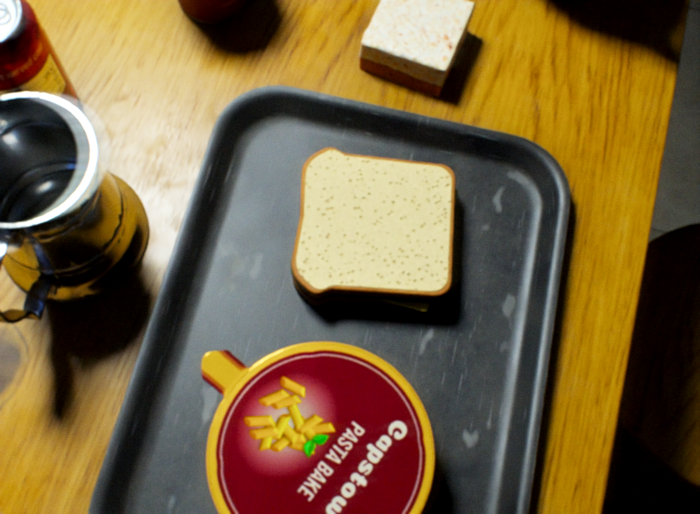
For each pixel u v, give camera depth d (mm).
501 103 657
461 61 669
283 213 607
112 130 629
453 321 584
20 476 533
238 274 588
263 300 582
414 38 630
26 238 494
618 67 675
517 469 535
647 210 629
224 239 597
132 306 579
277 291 585
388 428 502
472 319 585
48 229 490
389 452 496
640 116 659
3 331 567
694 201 1707
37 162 570
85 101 637
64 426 546
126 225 570
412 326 581
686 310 914
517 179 628
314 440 497
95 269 561
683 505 1115
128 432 528
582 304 598
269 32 669
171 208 608
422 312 585
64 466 537
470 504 538
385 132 632
